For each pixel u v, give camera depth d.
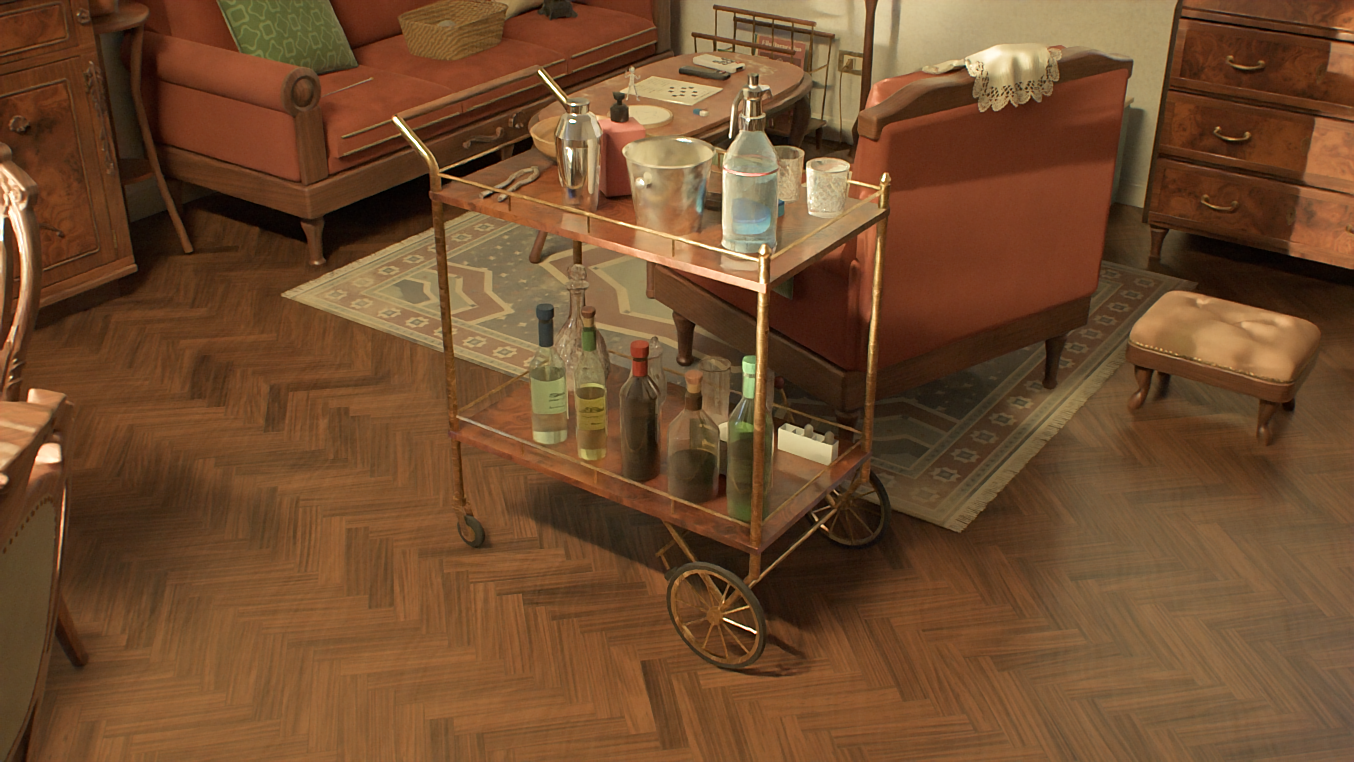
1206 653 2.821
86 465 3.398
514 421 3.043
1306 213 4.150
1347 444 3.528
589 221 2.585
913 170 3.039
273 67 4.142
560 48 5.054
